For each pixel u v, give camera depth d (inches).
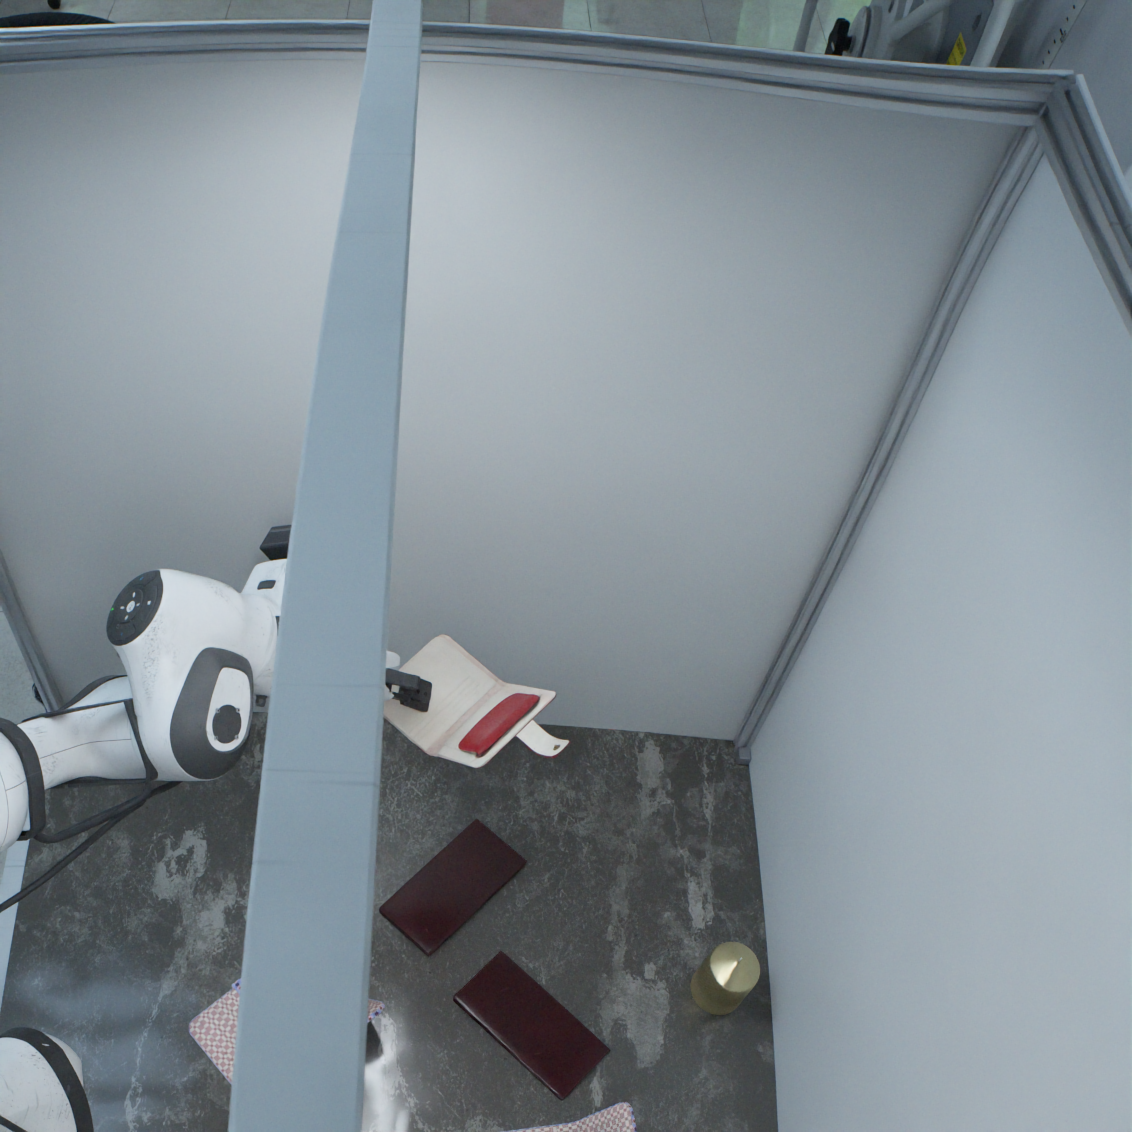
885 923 40.59
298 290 32.25
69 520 44.36
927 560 34.64
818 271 28.58
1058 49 45.61
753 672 52.82
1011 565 28.47
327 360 15.61
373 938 55.53
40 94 23.64
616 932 55.66
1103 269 19.88
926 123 22.85
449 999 54.61
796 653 49.66
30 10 148.59
